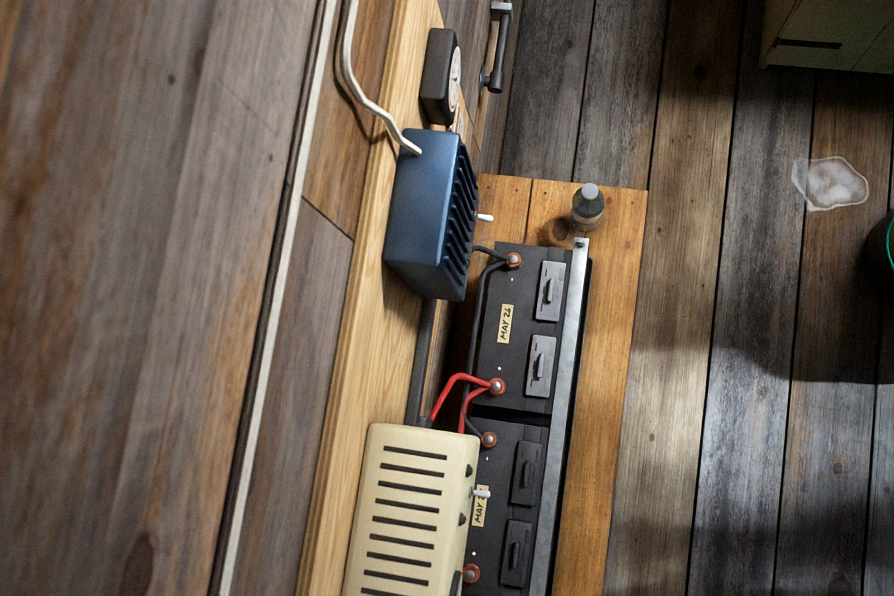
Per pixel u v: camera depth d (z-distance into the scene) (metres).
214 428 0.600
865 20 1.852
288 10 0.640
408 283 1.098
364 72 0.866
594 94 2.245
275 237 0.686
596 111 2.236
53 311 0.402
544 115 2.253
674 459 2.058
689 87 2.214
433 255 0.951
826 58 2.046
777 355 2.068
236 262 0.603
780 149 2.155
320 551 0.860
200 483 0.588
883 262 1.943
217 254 0.573
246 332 0.634
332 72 0.772
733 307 2.102
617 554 2.037
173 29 0.475
